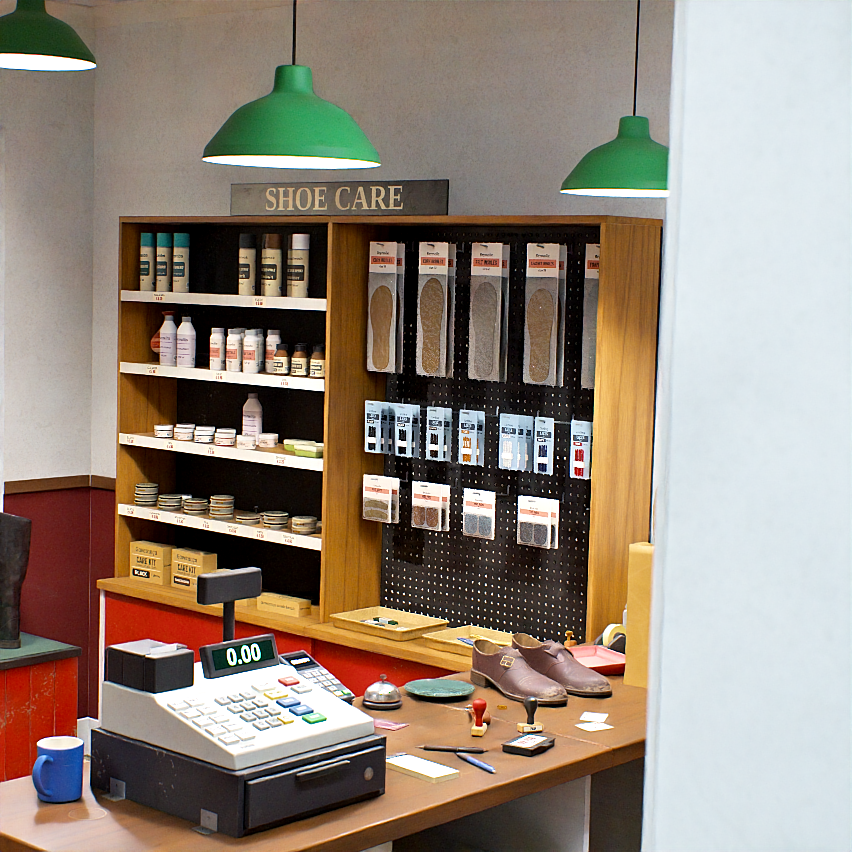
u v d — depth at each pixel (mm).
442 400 5122
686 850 867
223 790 2787
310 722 2947
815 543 809
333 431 5120
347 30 5353
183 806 2857
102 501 6296
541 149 4865
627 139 3792
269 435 5466
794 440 814
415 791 3049
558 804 3454
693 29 841
